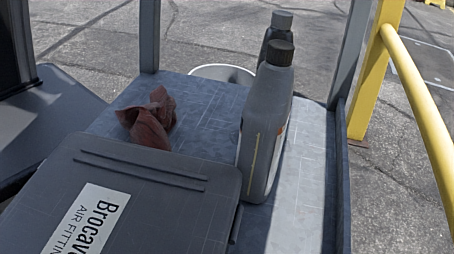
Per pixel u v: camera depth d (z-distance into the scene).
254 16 2.315
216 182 0.444
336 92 0.787
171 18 2.123
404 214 0.971
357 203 0.998
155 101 0.732
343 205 0.515
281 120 0.470
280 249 0.487
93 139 0.484
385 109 1.477
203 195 0.424
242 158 0.513
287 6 2.629
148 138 0.595
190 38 1.878
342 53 0.737
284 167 0.635
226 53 1.755
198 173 0.454
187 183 0.433
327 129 0.750
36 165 0.633
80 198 0.392
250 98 0.482
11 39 0.762
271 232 0.511
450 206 0.404
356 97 1.165
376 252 0.851
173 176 0.444
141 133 0.597
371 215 0.961
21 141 0.682
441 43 2.516
